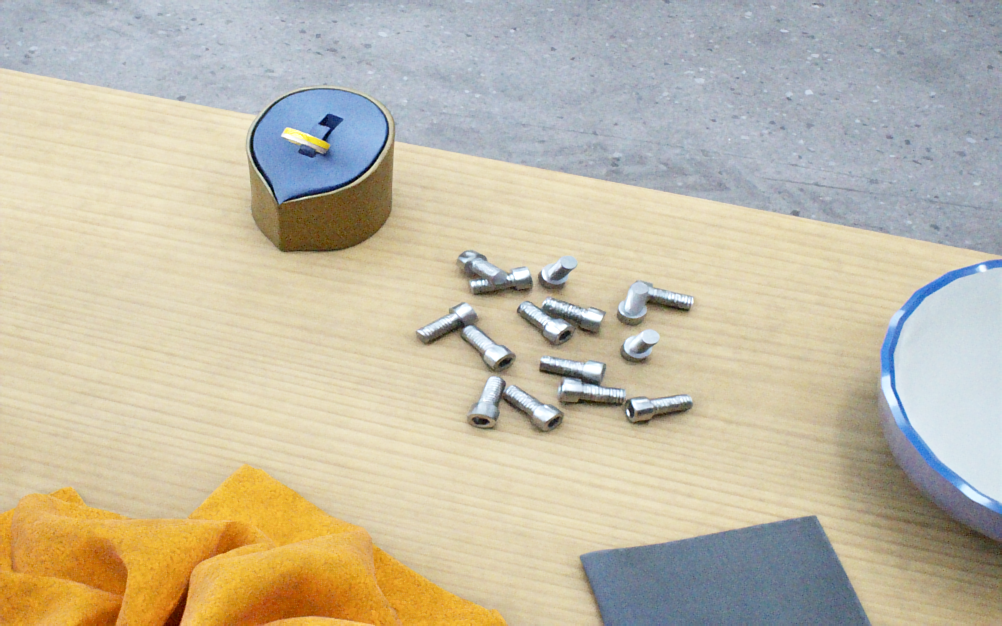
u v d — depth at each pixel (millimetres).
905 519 563
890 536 557
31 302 630
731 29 1909
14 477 569
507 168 692
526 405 589
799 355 618
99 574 519
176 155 694
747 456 582
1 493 563
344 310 631
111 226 662
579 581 542
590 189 684
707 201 681
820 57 1874
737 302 638
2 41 1863
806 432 591
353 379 605
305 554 496
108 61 1840
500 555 549
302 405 596
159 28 1886
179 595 504
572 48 1875
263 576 487
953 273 566
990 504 493
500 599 536
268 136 629
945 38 1908
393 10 1921
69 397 596
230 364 609
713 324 629
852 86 1837
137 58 1845
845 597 537
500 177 688
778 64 1863
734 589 538
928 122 1794
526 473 575
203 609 480
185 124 709
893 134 1777
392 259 651
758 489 572
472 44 1876
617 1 1944
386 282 642
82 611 501
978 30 1922
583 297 638
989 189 1715
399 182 684
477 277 645
